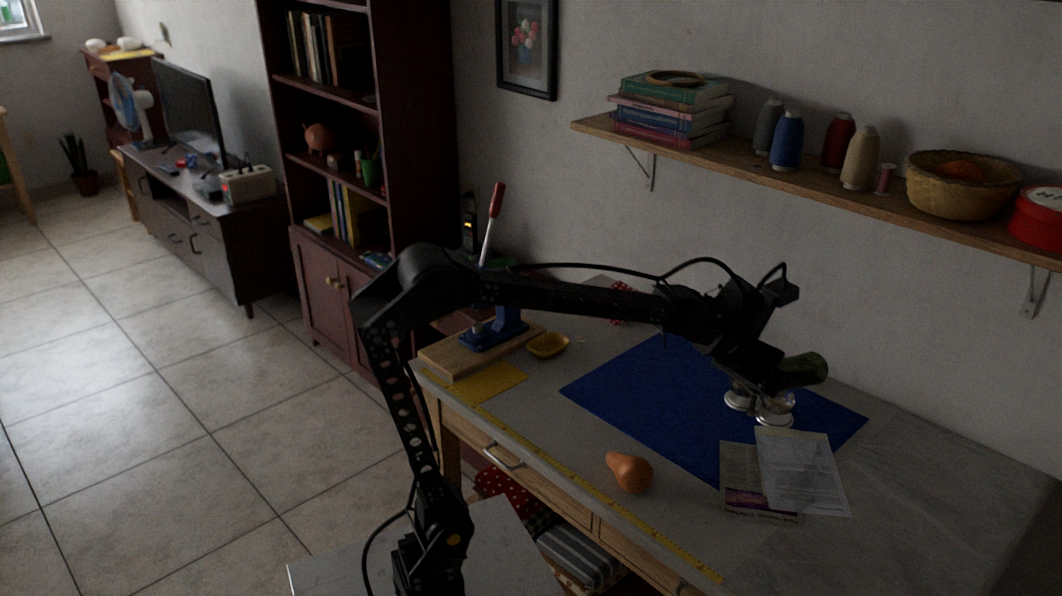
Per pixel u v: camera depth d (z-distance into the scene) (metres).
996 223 1.235
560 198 2.197
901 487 1.387
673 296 1.026
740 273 1.805
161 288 3.775
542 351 1.798
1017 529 1.294
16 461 2.622
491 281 0.893
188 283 3.823
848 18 1.414
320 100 2.890
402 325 0.846
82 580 2.168
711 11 1.624
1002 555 1.246
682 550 1.257
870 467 1.435
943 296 1.458
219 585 2.157
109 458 2.639
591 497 1.367
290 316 3.528
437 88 2.333
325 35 2.498
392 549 1.212
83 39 4.692
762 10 1.537
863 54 1.416
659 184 1.899
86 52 4.394
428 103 2.330
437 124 2.384
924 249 1.455
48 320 3.490
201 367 3.148
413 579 1.043
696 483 1.400
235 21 3.462
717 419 1.563
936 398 1.540
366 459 2.641
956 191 1.200
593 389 1.657
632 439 1.512
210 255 3.461
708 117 1.598
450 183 2.510
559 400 1.628
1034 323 1.351
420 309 0.845
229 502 2.452
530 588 1.145
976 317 1.424
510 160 2.310
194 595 2.125
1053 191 1.194
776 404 1.571
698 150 1.579
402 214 2.418
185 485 2.521
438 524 1.024
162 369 3.134
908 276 1.497
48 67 4.617
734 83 1.642
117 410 2.884
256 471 2.584
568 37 1.960
